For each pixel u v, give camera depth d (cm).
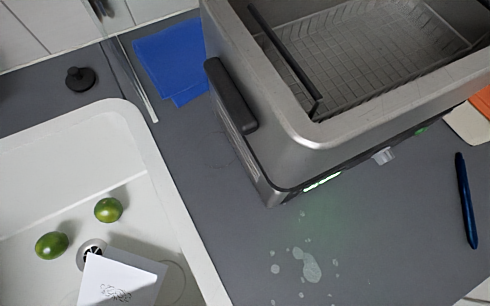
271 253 30.8
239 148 30.4
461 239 32.1
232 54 17.9
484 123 33.5
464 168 34.7
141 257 50.5
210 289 28.8
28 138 35.3
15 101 37.9
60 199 50.2
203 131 36.8
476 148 37.1
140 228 52.7
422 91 15.4
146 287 44.3
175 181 33.9
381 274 30.2
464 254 31.4
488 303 75.4
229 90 19.9
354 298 29.2
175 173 34.3
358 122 14.4
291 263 30.4
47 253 45.9
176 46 39.9
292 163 17.3
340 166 25.9
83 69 39.4
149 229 52.7
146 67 39.1
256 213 32.6
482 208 33.7
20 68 40.2
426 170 35.5
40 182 43.1
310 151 14.9
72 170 44.6
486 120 33.1
